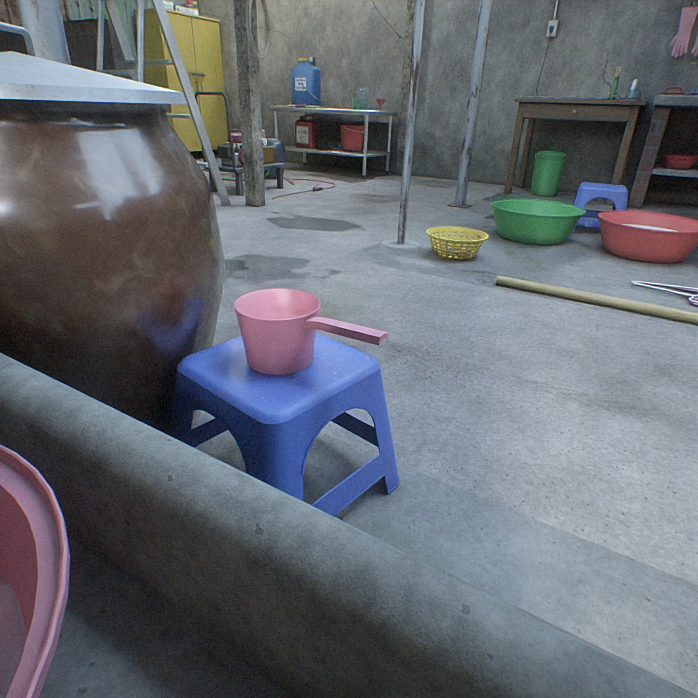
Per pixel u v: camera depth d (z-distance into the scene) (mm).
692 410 1215
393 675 222
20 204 592
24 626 256
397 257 2364
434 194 4151
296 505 262
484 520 865
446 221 3163
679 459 1039
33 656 194
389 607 217
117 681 291
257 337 732
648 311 1776
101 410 335
